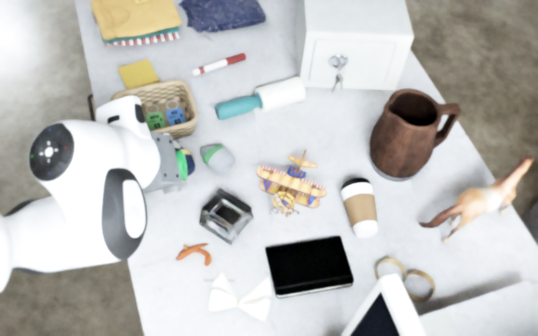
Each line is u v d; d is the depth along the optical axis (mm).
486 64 2680
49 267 719
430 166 1247
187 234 1119
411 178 1219
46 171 653
